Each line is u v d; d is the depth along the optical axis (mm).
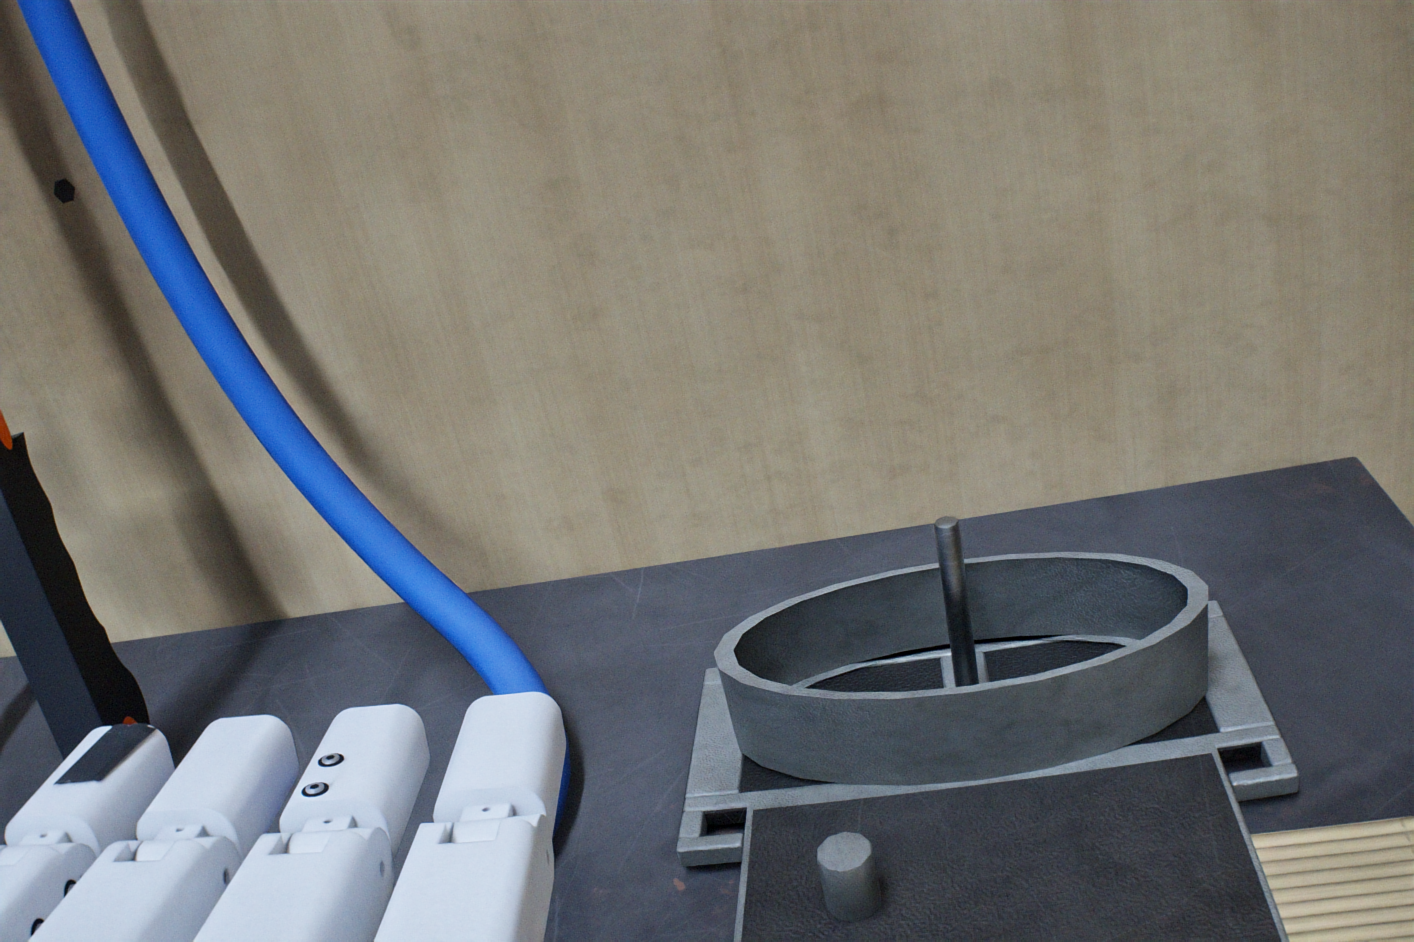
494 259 369
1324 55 319
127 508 423
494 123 348
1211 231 347
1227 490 373
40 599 324
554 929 276
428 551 422
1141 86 329
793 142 345
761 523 407
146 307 384
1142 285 357
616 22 332
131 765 160
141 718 365
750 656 317
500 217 362
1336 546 334
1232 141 334
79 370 397
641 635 376
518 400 391
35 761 384
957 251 357
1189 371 369
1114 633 313
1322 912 226
